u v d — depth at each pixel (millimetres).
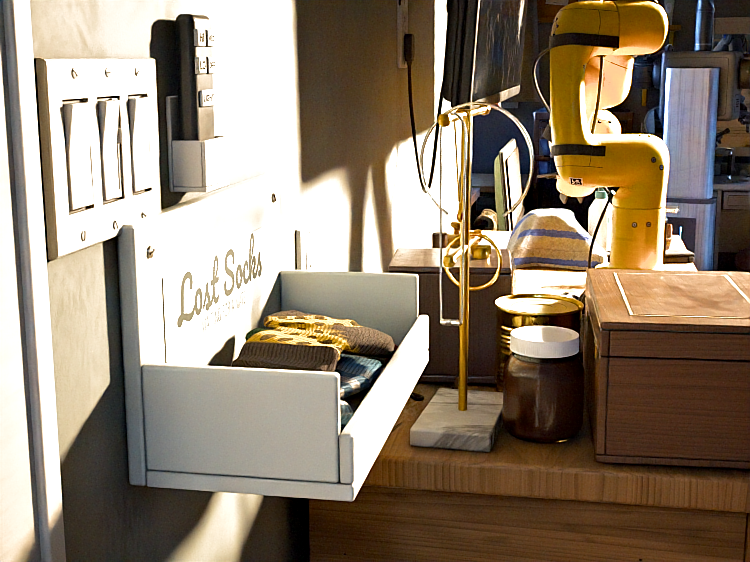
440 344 1331
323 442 714
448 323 1096
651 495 1059
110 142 688
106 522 718
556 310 1250
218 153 823
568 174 1623
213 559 935
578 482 1070
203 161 796
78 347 670
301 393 711
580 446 1130
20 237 569
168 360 778
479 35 1314
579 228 2107
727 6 4722
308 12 1189
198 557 897
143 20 751
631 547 1093
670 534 1083
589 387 1198
